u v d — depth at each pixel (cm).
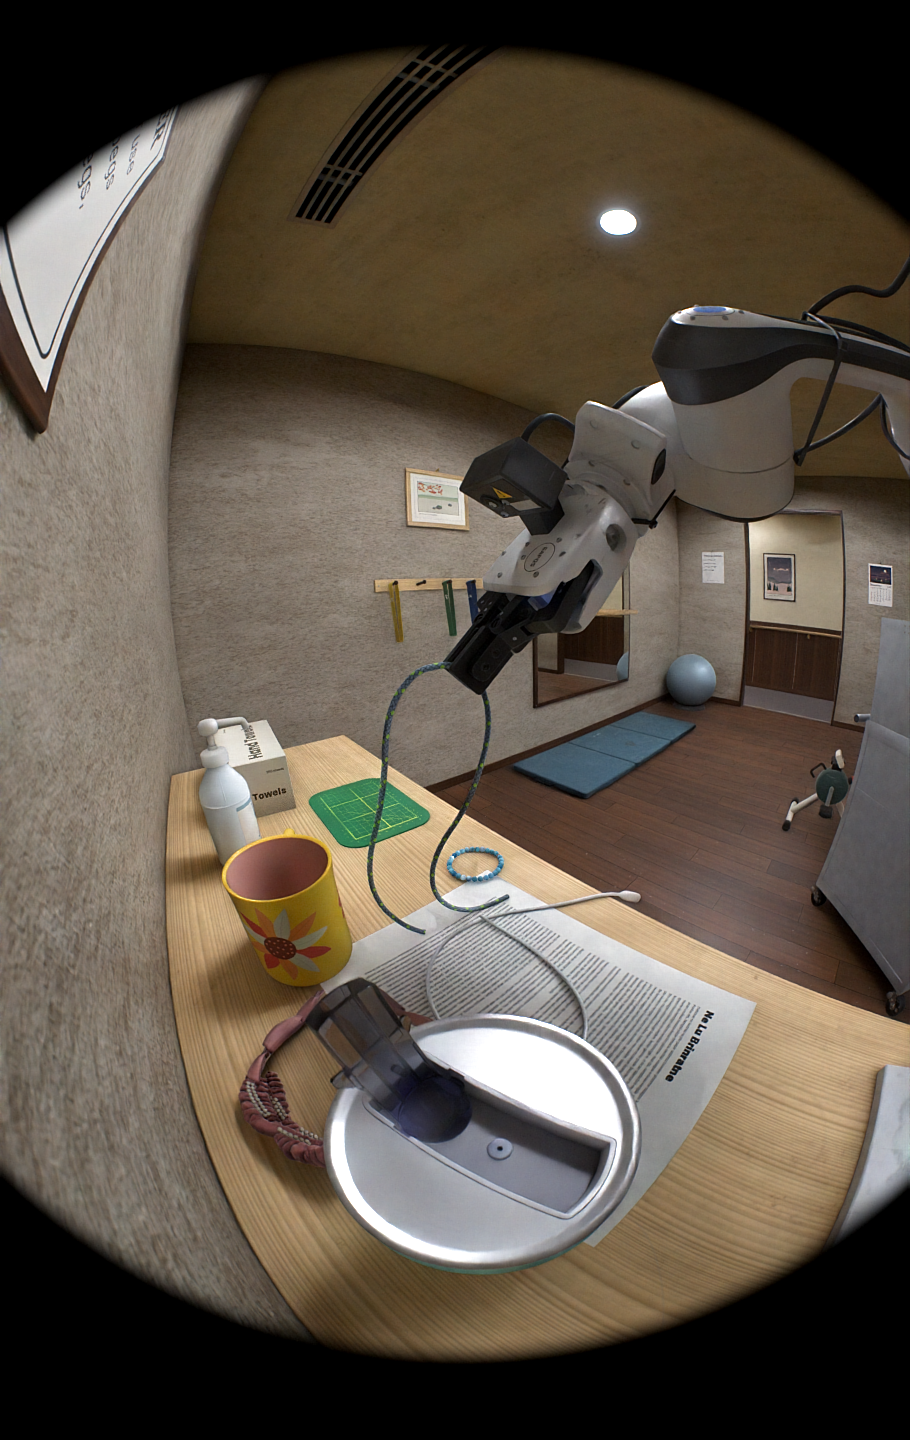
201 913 31.2
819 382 107.0
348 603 178.6
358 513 172.1
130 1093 7.8
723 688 373.3
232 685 152.3
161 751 60.4
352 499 168.6
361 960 28.0
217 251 54.1
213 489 129.6
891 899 60.5
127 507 43.0
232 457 130.5
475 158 34.7
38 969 7.1
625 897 34.3
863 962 65.2
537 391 195.1
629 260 74.0
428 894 36.7
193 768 122.4
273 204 41.9
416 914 33.8
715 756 247.4
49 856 12.1
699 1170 8.0
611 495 26.3
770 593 399.2
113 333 17.3
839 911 83.5
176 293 41.0
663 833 169.0
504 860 41.7
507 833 183.8
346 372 148.6
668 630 386.7
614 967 25.6
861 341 8.7
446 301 110.2
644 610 346.4
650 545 339.8
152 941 23.3
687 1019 19.2
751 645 437.6
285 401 136.5
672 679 361.8
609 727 314.8
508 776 246.5
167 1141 7.3
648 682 372.5
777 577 386.1
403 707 207.2
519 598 26.6
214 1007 20.9
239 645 151.4
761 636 423.4
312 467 153.3
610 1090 5.3
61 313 6.4
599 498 25.1
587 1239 5.7
